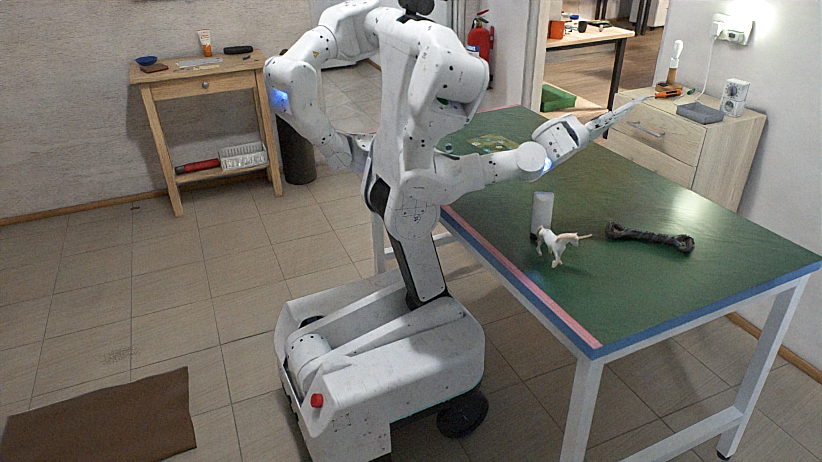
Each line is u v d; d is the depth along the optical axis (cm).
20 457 180.5
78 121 302.6
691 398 197.3
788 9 184.6
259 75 297.3
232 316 240.6
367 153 163.6
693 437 157.4
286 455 180.4
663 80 238.6
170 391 203.4
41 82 287.5
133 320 239.5
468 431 184.3
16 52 277.5
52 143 302.6
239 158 319.8
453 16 371.6
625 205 161.4
